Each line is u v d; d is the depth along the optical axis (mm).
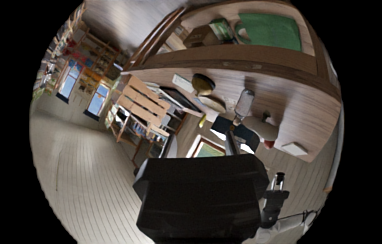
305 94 210
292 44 558
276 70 244
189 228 63
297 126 347
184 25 1050
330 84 134
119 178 2144
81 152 2169
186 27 1068
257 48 360
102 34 2483
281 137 524
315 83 170
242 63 312
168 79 683
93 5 1150
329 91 137
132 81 1026
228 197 83
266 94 327
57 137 1956
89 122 3502
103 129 3861
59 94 2533
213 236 57
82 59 2525
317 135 284
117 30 2083
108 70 3343
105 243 764
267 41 704
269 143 536
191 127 2157
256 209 70
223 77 387
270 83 275
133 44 2507
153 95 1180
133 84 1039
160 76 701
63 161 1537
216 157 114
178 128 2231
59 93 2524
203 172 102
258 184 97
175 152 178
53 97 2423
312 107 220
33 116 1439
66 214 704
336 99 117
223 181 95
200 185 95
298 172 992
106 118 3594
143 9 1277
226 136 165
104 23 1884
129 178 2321
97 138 3229
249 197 79
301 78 197
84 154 2178
